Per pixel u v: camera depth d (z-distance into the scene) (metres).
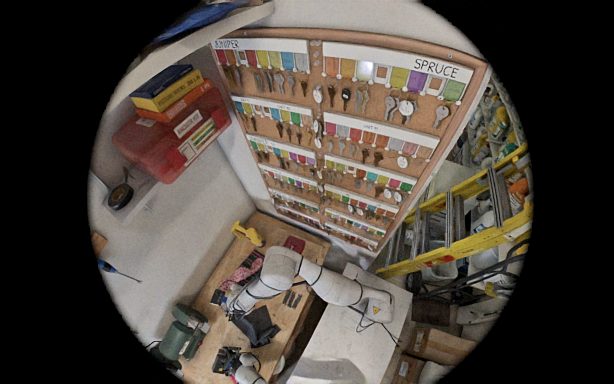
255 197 1.171
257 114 0.584
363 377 0.750
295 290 1.014
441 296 1.631
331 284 0.556
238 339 0.894
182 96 0.445
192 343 0.843
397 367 1.352
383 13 0.272
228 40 0.405
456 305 1.570
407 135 0.412
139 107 0.446
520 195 1.011
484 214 1.330
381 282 0.974
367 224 0.794
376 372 0.756
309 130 0.545
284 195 0.922
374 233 0.852
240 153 0.834
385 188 0.595
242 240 1.193
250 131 0.666
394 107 0.377
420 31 0.269
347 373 0.765
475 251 0.966
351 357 0.801
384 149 0.484
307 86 0.438
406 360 1.270
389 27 0.286
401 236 1.725
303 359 0.809
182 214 0.785
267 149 0.703
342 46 0.328
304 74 0.417
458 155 2.312
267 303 0.985
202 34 0.234
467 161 2.070
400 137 0.424
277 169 0.768
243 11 0.275
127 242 0.588
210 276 1.079
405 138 0.420
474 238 0.900
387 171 0.527
